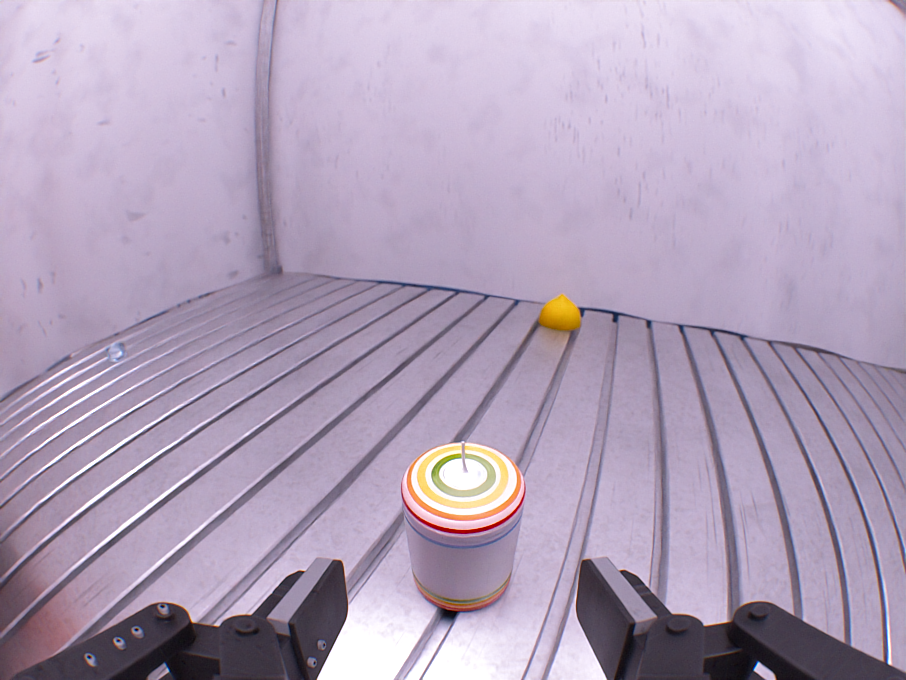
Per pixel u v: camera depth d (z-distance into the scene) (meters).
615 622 0.064
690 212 0.442
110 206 0.413
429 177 0.590
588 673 0.115
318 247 0.725
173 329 0.480
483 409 0.339
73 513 0.149
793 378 0.352
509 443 0.277
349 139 0.609
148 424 0.268
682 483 0.223
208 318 0.522
